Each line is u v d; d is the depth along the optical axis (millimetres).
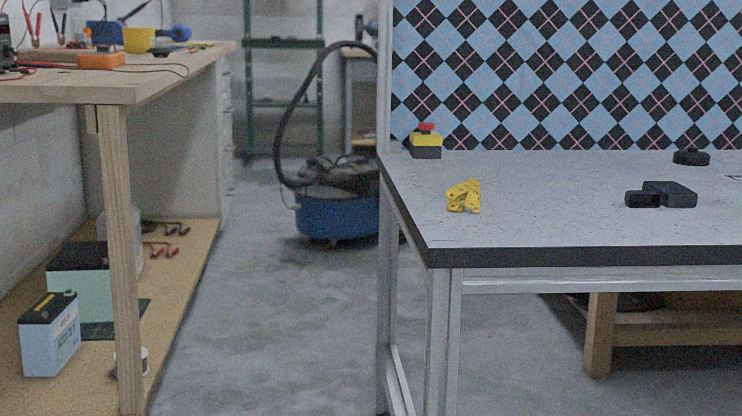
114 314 1612
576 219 1242
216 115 3146
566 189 1453
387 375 1743
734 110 1886
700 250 1119
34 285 2438
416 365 2274
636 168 1663
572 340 2470
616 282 1132
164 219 3216
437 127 1826
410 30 1759
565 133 1861
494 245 1095
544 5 1773
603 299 2148
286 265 3140
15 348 1992
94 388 1790
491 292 1117
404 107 1806
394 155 1766
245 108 5510
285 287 2892
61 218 2898
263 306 2704
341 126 5605
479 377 2207
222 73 3315
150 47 2328
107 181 1535
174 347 2368
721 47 1840
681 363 2325
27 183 2554
